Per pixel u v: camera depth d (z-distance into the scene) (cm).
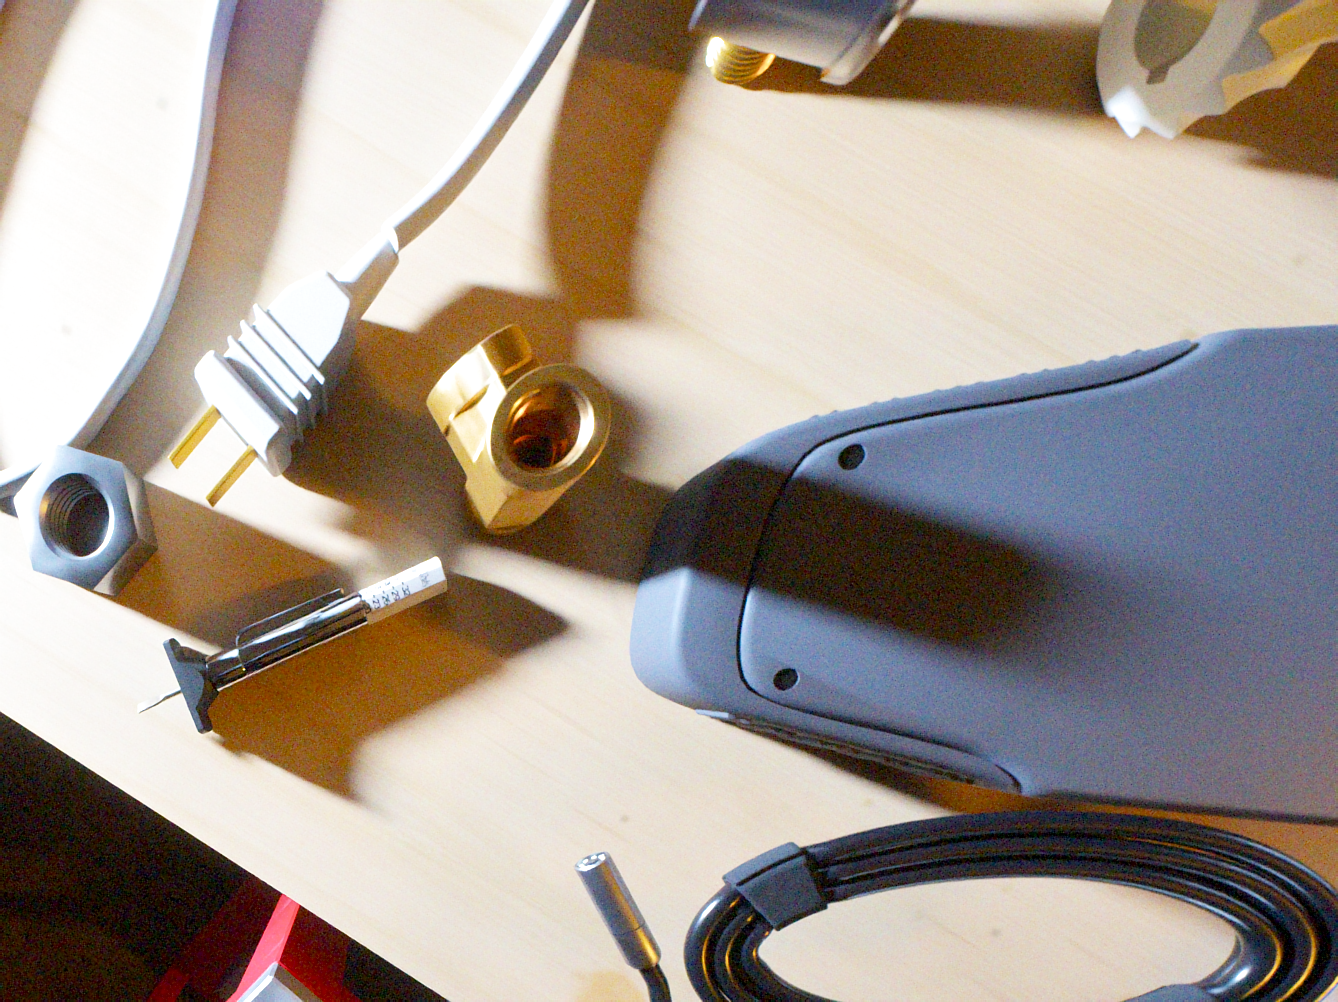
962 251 13.4
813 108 13.3
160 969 141.9
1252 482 11.3
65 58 16.0
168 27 15.4
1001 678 12.8
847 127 13.3
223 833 20.2
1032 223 13.1
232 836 20.2
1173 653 12.1
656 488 15.5
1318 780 12.1
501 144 14.6
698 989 15.6
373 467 16.8
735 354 14.6
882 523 12.6
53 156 16.6
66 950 146.1
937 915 16.5
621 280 14.7
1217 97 10.9
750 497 13.0
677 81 13.7
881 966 17.1
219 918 113.1
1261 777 12.3
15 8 16.0
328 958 33.2
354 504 17.1
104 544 17.4
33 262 17.3
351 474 16.9
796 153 13.6
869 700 13.3
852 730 13.6
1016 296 13.4
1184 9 11.3
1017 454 11.9
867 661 13.2
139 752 20.1
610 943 18.4
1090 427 11.6
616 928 15.7
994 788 13.9
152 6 15.3
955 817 13.6
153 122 15.9
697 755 16.8
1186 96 11.2
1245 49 10.4
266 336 15.0
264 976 28.7
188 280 16.6
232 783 19.7
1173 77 11.2
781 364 14.5
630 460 15.5
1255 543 11.5
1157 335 13.1
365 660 18.0
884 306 13.9
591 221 14.6
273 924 38.6
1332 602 11.5
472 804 18.3
